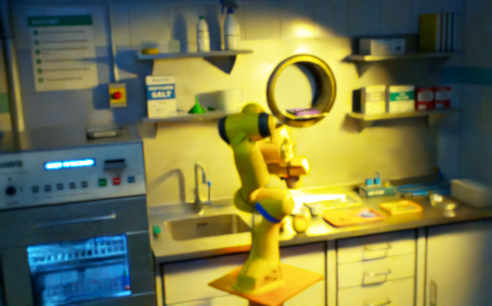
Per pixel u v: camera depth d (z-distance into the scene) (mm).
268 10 3049
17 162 2224
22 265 2285
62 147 2288
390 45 3082
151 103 2838
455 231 2964
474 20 3287
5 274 2274
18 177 2235
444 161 3523
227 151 3133
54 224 2236
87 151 2288
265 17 3052
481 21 3230
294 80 3333
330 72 3187
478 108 3321
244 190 2193
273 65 3113
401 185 3454
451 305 3046
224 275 2394
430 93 3250
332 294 2830
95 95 2890
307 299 2801
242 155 2075
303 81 3349
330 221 2805
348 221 2838
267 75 3115
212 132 3090
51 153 2252
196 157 3092
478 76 3297
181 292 2616
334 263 2800
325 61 3190
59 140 2438
